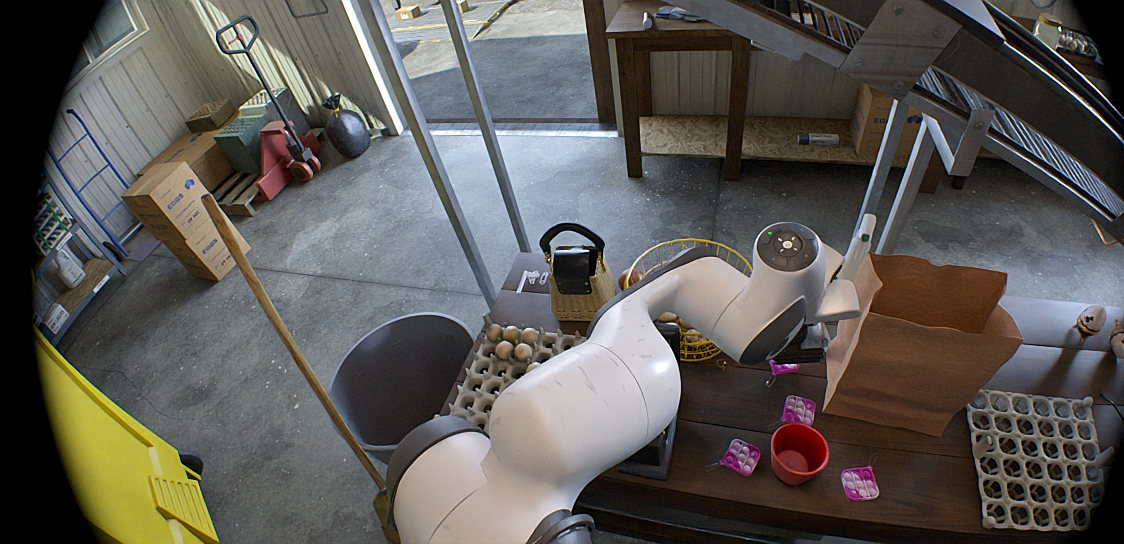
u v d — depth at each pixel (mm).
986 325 803
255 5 3262
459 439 419
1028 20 2107
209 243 2795
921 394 883
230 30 3475
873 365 869
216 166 3514
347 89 3665
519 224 1907
